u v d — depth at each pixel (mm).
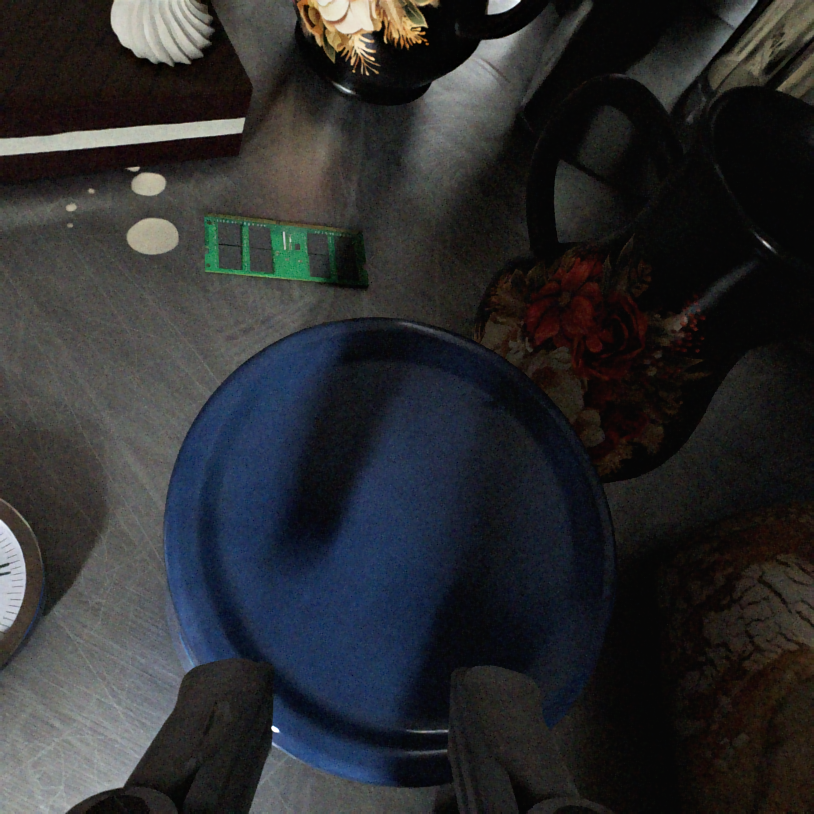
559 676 162
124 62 262
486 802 81
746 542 261
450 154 365
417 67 325
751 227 171
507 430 189
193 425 158
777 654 231
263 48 350
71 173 281
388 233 328
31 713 205
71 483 234
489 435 186
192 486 150
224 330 278
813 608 231
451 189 354
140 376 258
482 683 105
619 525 305
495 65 410
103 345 258
